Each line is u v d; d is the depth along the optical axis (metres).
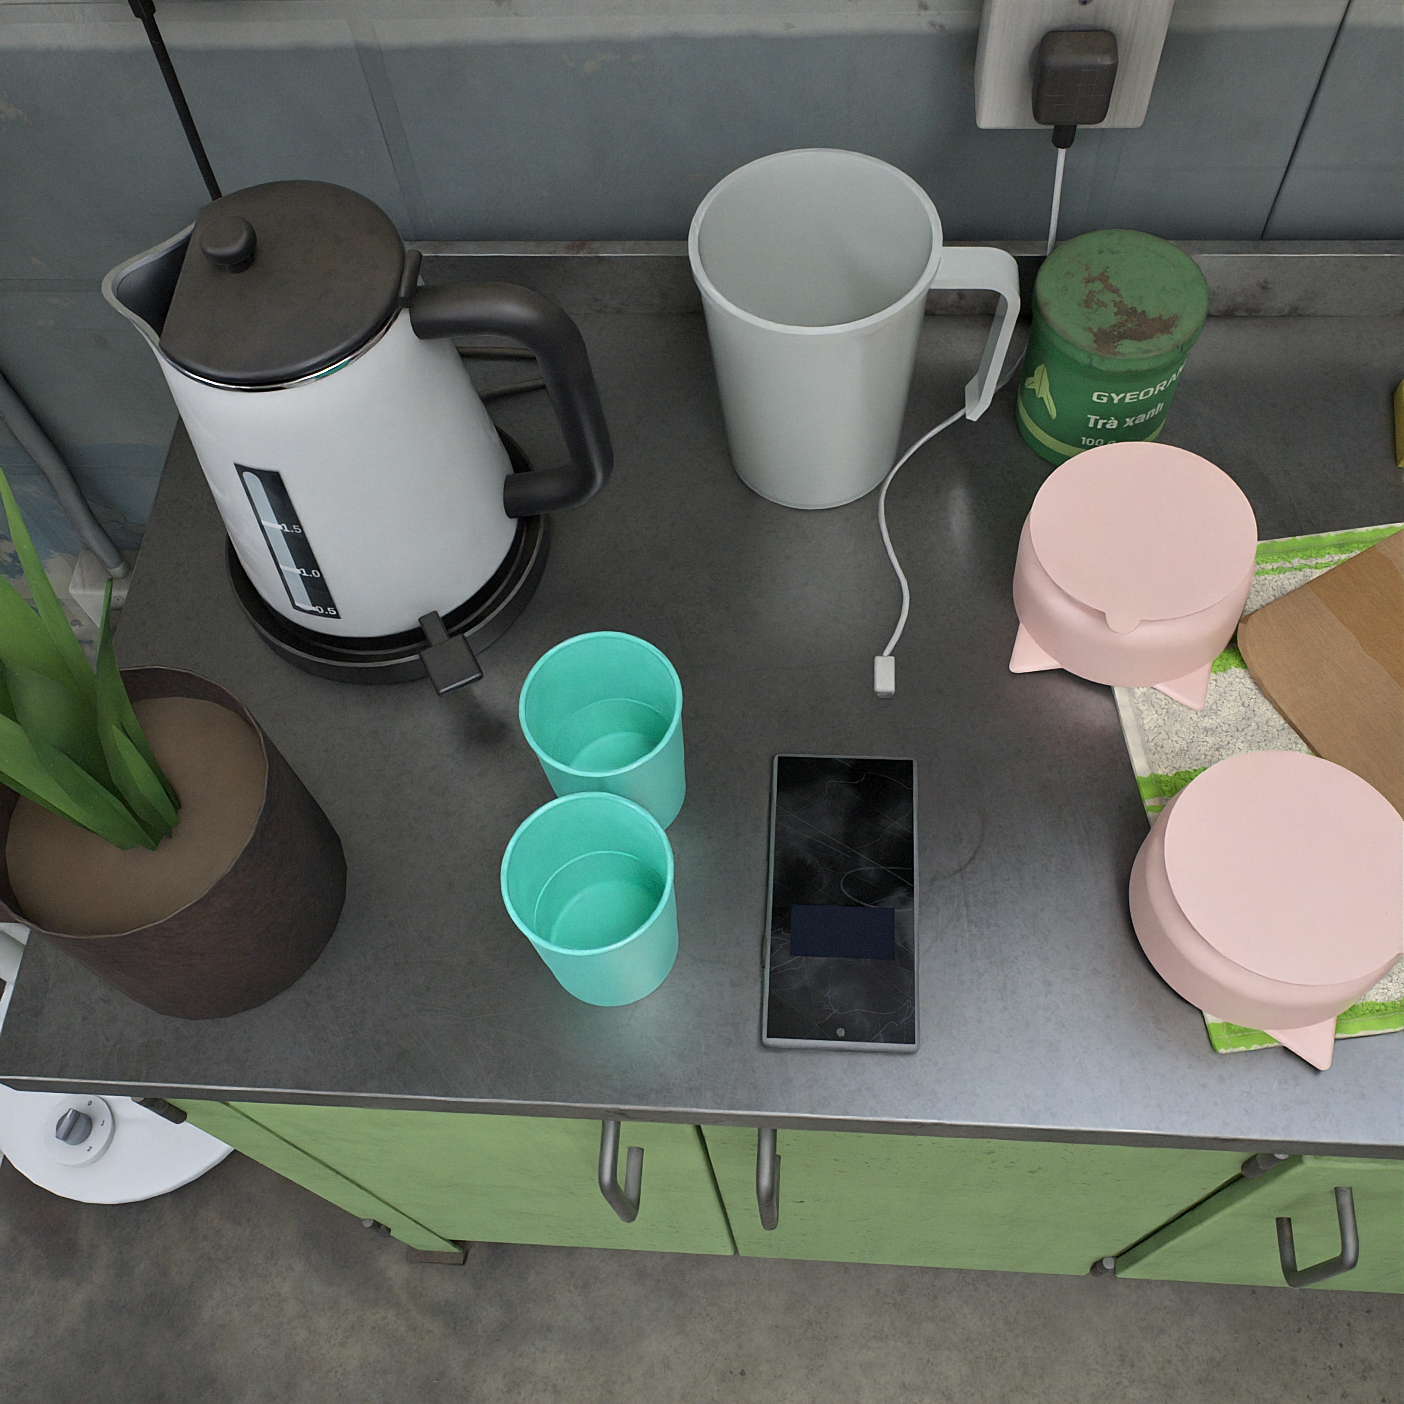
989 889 0.713
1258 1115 0.656
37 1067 0.700
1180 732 0.742
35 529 1.207
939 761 0.747
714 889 0.722
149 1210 1.446
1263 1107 0.657
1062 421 0.795
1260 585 0.780
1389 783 0.718
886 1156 0.853
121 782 0.584
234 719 0.673
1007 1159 0.838
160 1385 1.370
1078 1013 0.682
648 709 0.732
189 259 0.644
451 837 0.744
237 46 0.772
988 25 0.687
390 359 0.640
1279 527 0.801
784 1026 0.678
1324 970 0.620
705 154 0.817
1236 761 0.668
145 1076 0.695
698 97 0.783
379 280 0.630
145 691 0.674
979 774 0.743
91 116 0.819
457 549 0.742
